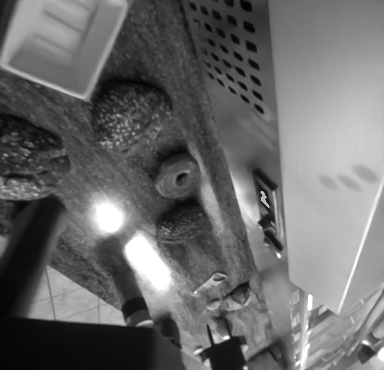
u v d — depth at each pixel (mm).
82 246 520
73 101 362
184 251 685
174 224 558
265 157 301
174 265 702
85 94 316
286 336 953
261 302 1181
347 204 241
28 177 351
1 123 327
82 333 74
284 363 1751
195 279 795
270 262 557
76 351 71
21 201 411
